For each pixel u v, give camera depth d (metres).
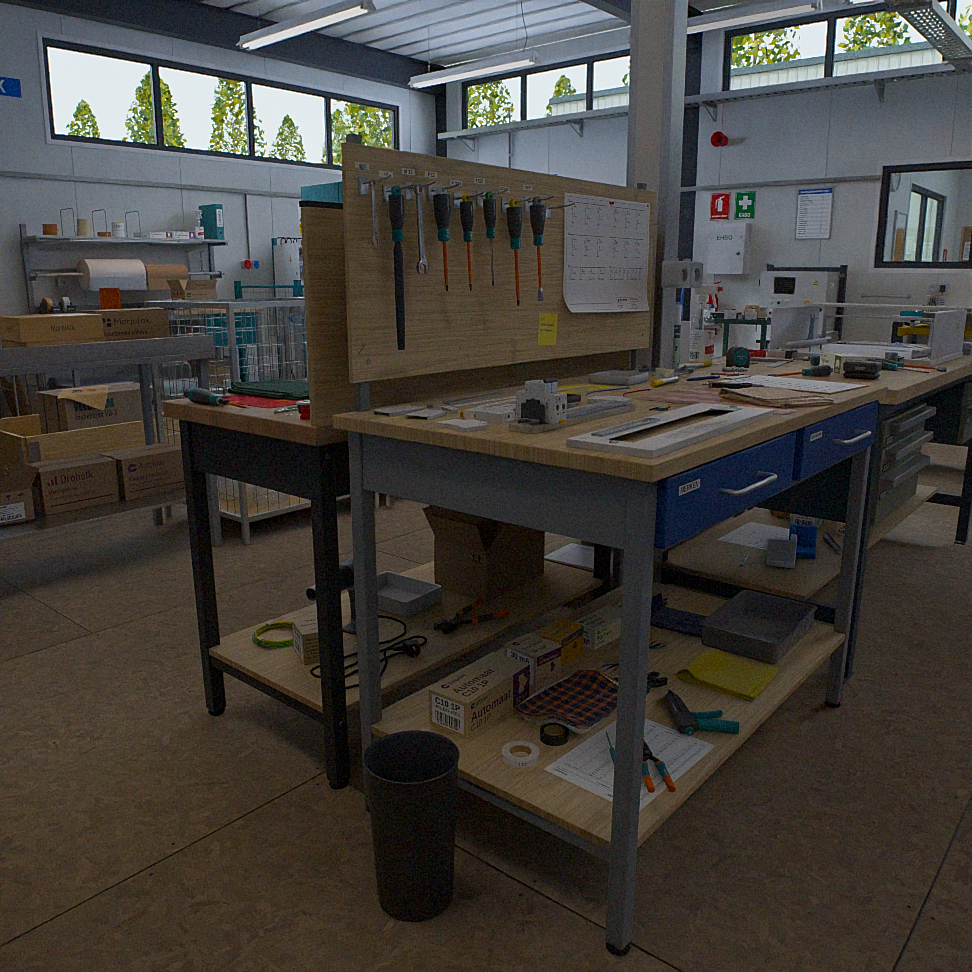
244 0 7.295
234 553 3.549
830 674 2.234
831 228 7.189
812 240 7.315
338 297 1.638
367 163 1.536
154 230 7.430
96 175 6.953
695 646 2.125
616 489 1.246
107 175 7.024
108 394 4.886
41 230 6.688
